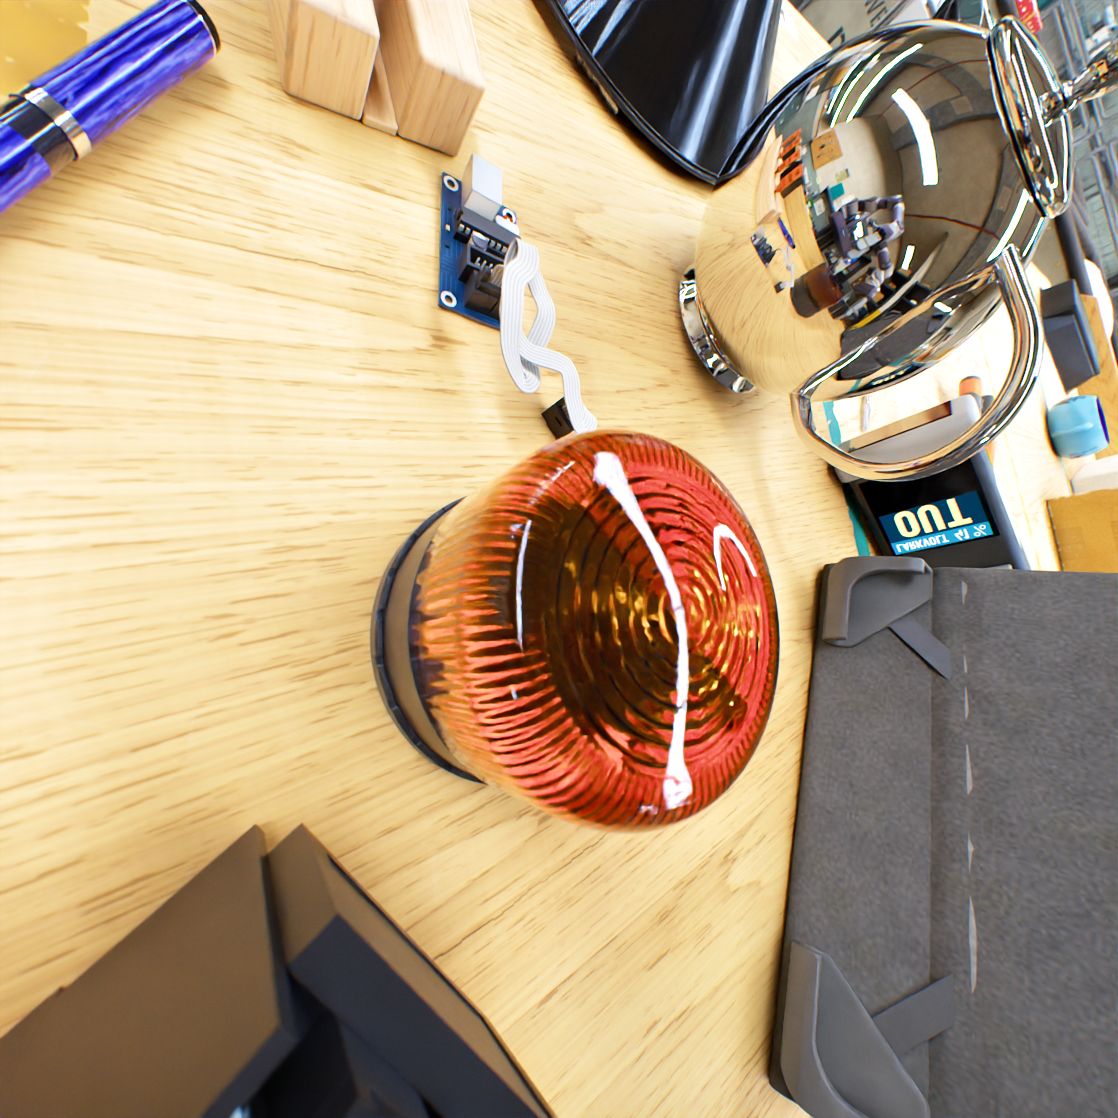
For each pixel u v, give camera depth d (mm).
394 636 127
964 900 200
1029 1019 176
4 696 99
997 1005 182
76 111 111
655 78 247
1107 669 213
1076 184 1646
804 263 183
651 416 232
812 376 217
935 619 257
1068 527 727
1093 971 175
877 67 163
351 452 147
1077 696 213
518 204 204
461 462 169
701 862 205
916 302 180
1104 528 697
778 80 391
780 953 225
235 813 118
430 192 179
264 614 128
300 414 141
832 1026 199
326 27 138
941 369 531
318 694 132
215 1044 55
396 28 160
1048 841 196
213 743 117
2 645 100
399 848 138
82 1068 67
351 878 107
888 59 163
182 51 127
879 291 179
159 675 113
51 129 109
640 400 229
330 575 138
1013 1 1236
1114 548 689
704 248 221
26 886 97
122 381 118
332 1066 61
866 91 163
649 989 179
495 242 184
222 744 118
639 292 242
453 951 142
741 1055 201
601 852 177
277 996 57
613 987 171
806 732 261
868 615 269
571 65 239
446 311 175
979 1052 179
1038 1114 166
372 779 136
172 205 130
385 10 165
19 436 106
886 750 239
